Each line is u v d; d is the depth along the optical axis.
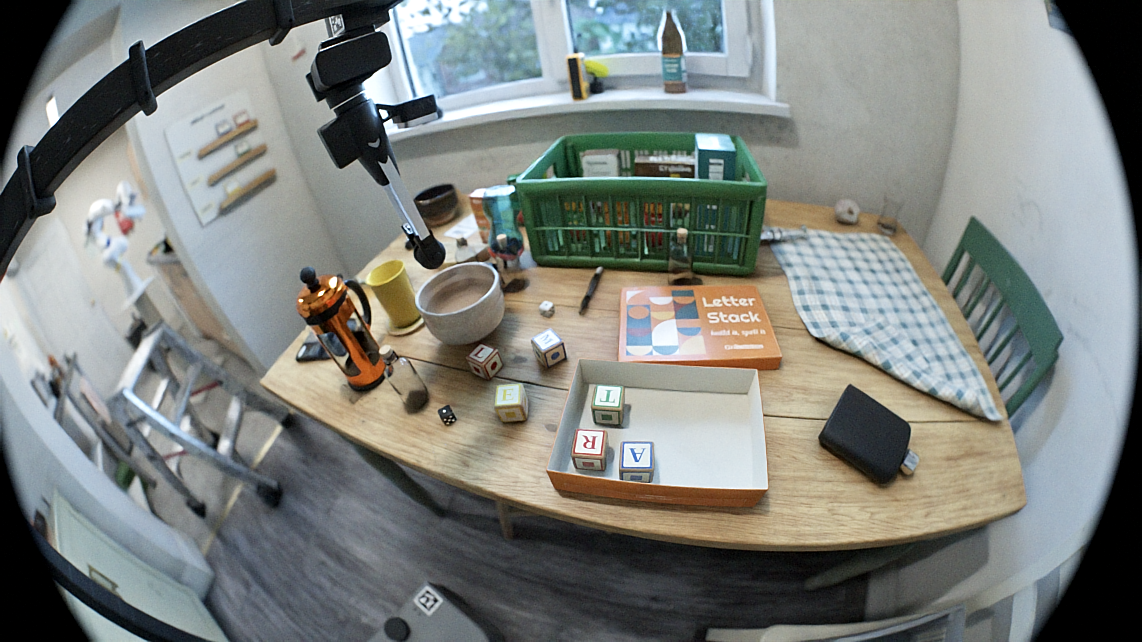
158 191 0.639
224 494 1.036
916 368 0.344
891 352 0.380
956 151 0.457
